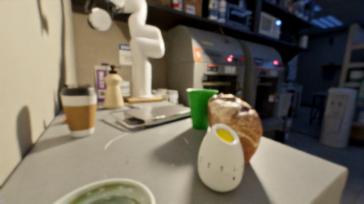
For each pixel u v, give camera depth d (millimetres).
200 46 1385
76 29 1362
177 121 485
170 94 1374
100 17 499
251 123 234
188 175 222
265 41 2354
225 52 1545
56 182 198
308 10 2731
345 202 1349
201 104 391
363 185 1582
